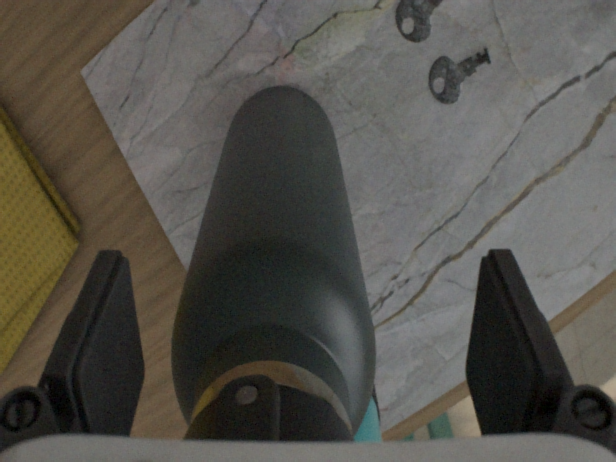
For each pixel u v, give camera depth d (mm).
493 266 126
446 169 351
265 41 323
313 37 323
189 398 169
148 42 320
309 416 131
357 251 215
